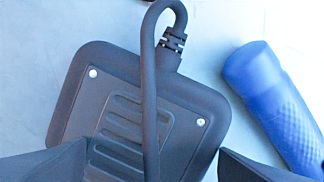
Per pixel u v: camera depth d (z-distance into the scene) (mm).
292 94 135
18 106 143
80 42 143
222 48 155
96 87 122
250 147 170
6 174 61
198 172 127
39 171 72
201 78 156
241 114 164
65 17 139
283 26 158
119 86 121
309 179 75
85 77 122
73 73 126
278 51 160
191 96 123
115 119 123
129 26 145
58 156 88
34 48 139
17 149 148
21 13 134
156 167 100
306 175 148
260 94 135
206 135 124
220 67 157
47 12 137
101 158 125
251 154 171
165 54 123
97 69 121
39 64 141
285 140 142
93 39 143
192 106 123
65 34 140
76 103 124
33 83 142
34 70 141
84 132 125
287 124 137
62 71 144
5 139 145
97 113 123
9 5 132
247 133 168
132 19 144
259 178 83
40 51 140
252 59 129
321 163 143
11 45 136
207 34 152
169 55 124
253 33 156
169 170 124
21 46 138
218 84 158
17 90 142
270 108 135
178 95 123
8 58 137
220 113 123
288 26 159
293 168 153
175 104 120
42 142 149
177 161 123
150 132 102
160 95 121
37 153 86
